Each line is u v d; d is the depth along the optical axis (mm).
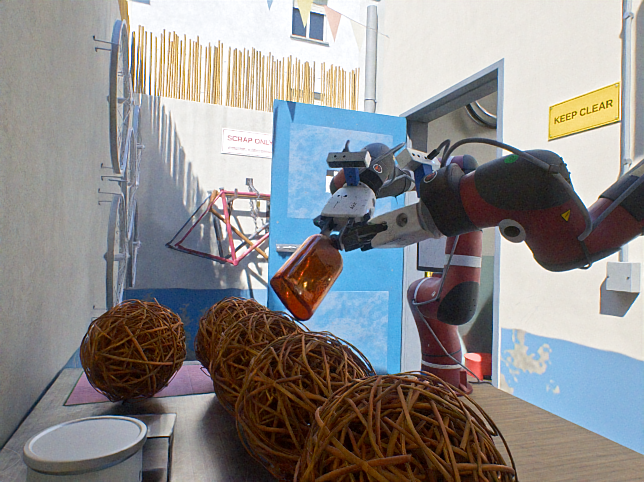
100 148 1640
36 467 386
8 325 694
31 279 810
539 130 1842
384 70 3167
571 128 1693
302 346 546
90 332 817
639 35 1465
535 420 1230
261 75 3624
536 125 1857
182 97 3400
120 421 479
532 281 1848
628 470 954
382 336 2794
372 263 2779
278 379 539
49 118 895
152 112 3275
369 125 2783
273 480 580
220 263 3390
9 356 704
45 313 921
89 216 1445
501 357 1998
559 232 580
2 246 654
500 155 2044
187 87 3409
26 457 393
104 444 423
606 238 599
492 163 591
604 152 1567
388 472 319
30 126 769
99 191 1628
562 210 565
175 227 3325
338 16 2688
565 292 1697
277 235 2581
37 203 831
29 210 782
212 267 3420
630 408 1450
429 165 700
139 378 835
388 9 3142
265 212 3576
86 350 794
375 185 963
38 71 805
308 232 2643
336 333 2693
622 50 1518
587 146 1631
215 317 995
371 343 2769
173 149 3326
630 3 1481
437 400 376
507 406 1339
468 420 347
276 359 544
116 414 790
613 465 975
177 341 848
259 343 691
